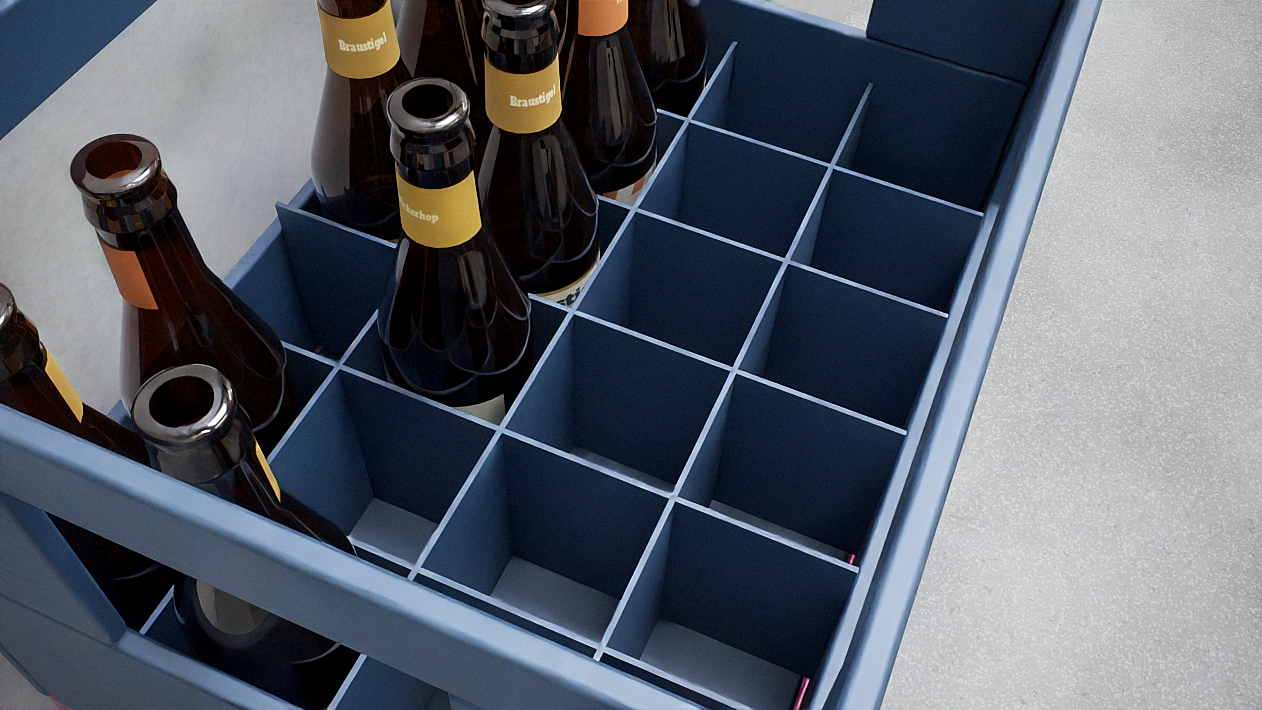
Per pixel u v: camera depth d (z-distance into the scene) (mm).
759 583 454
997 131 569
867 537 461
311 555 242
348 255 520
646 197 530
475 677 246
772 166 555
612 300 537
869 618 241
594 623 510
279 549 243
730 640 502
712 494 542
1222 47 1517
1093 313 1241
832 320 521
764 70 598
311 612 258
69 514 278
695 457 445
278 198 579
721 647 506
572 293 507
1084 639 1021
